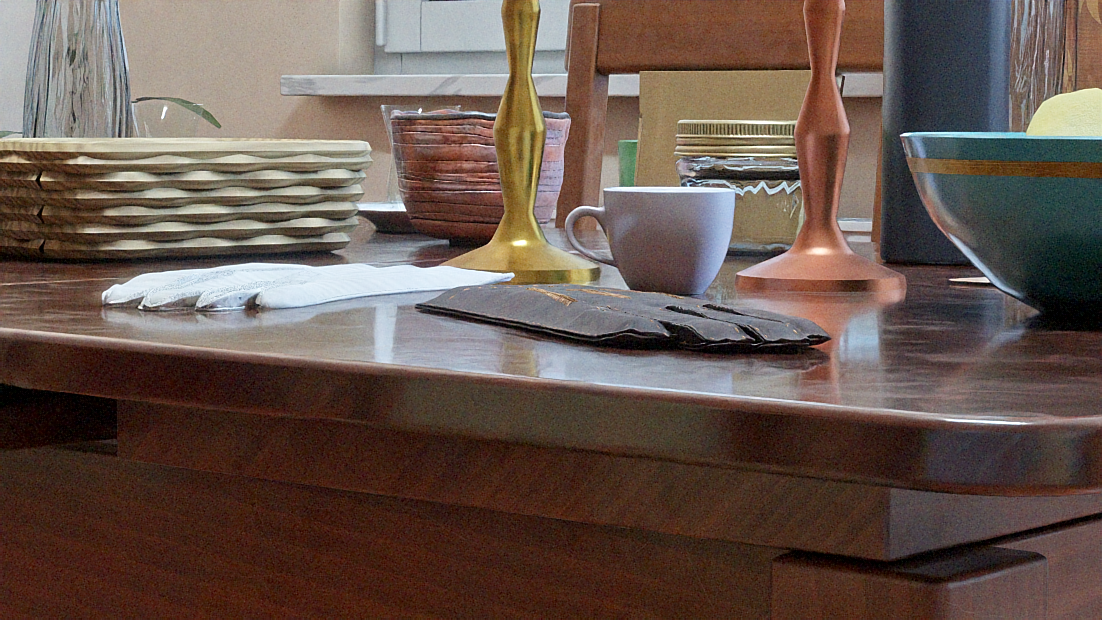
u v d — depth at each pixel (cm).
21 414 109.3
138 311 115.8
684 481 90.3
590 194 242.4
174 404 99.9
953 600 83.7
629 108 356.9
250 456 104.2
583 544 95.8
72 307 117.9
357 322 110.7
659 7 238.1
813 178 135.3
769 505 88.1
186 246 155.5
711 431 83.2
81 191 150.7
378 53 396.8
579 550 96.0
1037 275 113.6
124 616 112.5
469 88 364.1
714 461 83.3
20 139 165.2
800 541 87.3
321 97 394.5
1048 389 85.6
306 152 160.5
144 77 419.8
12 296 124.5
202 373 98.4
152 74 418.5
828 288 132.3
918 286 136.9
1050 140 108.6
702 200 127.5
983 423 77.6
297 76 385.7
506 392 88.7
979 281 138.6
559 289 115.2
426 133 172.3
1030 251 112.4
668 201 127.2
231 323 109.7
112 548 112.8
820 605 86.3
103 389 102.1
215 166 155.9
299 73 397.3
